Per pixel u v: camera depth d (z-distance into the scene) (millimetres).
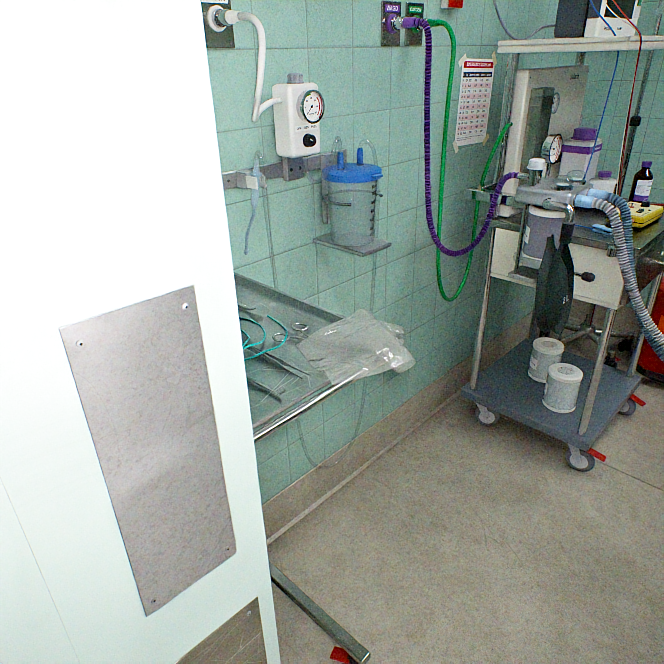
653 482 1829
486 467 1915
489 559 1569
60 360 349
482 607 1434
